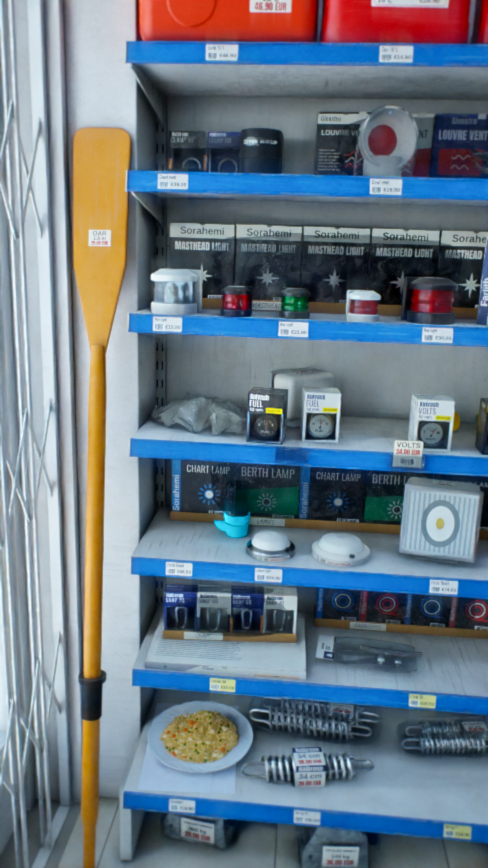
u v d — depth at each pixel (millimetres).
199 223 1658
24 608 1801
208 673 1700
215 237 1662
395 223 1735
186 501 1853
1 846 1766
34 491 1555
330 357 1831
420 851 1835
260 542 1651
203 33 1371
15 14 1470
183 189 1409
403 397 1840
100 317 1572
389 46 1319
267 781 1704
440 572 1607
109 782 1966
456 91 1565
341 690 1664
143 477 1785
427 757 1824
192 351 1859
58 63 1486
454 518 1602
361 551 1649
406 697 1652
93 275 1563
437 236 1619
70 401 1669
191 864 1774
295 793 1688
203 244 1668
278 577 1602
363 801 1670
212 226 1658
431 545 1631
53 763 1931
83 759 1686
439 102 1660
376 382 1837
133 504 1752
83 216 1550
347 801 1668
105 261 1557
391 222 1736
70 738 1905
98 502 1610
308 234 1642
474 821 1621
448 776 1759
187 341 1854
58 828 1861
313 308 1679
